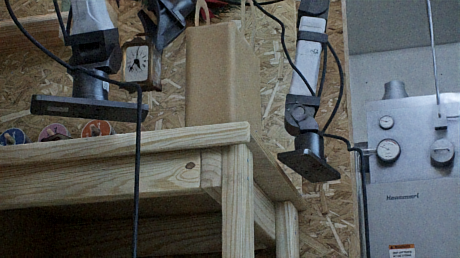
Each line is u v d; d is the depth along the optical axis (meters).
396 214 3.819
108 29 1.527
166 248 2.058
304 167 1.798
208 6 2.203
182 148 1.562
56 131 2.216
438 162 3.873
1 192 1.657
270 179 1.810
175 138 1.563
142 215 2.087
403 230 3.787
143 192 1.579
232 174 1.541
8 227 1.928
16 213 1.969
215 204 1.995
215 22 2.265
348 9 4.353
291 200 1.965
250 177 1.600
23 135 2.239
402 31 4.587
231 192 1.530
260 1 2.250
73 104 1.463
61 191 1.623
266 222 1.875
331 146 2.087
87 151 1.602
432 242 3.736
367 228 1.635
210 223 2.050
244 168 1.561
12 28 2.269
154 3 1.870
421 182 3.838
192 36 1.687
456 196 3.775
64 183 1.627
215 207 2.020
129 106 1.480
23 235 1.991
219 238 2.031
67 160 1.624
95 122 2.197
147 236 2.082
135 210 1.312
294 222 1.983
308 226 2.035
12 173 1.665
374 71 4.790
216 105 1.622
